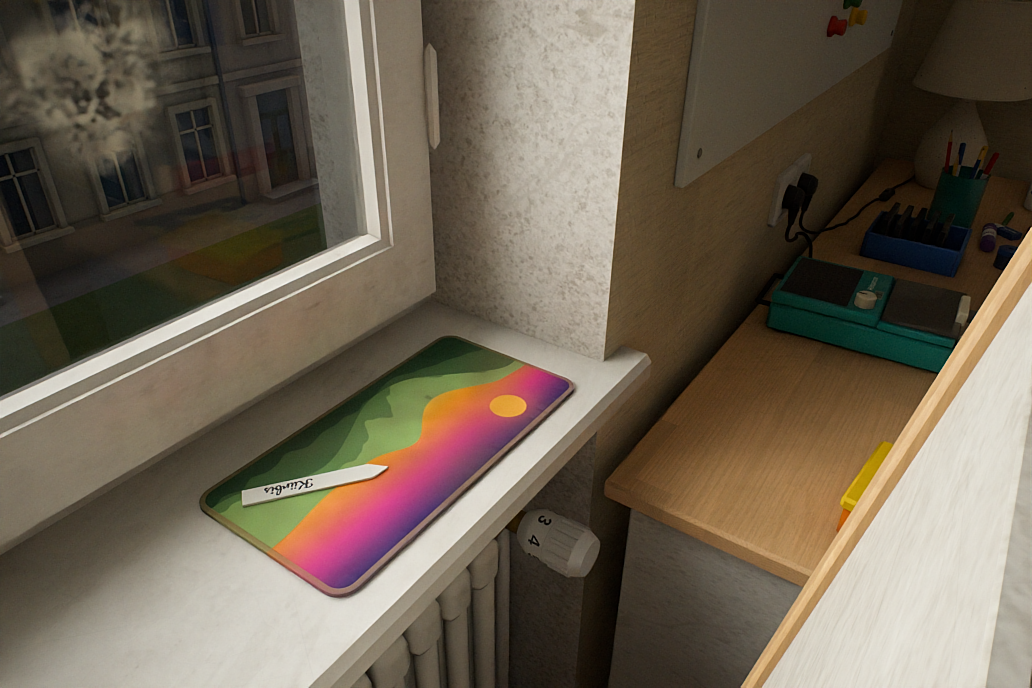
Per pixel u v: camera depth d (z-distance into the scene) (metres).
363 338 0.785
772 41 0.842
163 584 0.508
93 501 0.576
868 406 0.910
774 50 0.858
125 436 0.529
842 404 0.913
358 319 0.696
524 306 0.782
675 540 0.783
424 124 0.688
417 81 0.662
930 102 1.688
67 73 0.444
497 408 0.677
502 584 0.836
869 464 0.730
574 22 0.610
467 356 0.752
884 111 1.703
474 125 0.716
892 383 0.953
